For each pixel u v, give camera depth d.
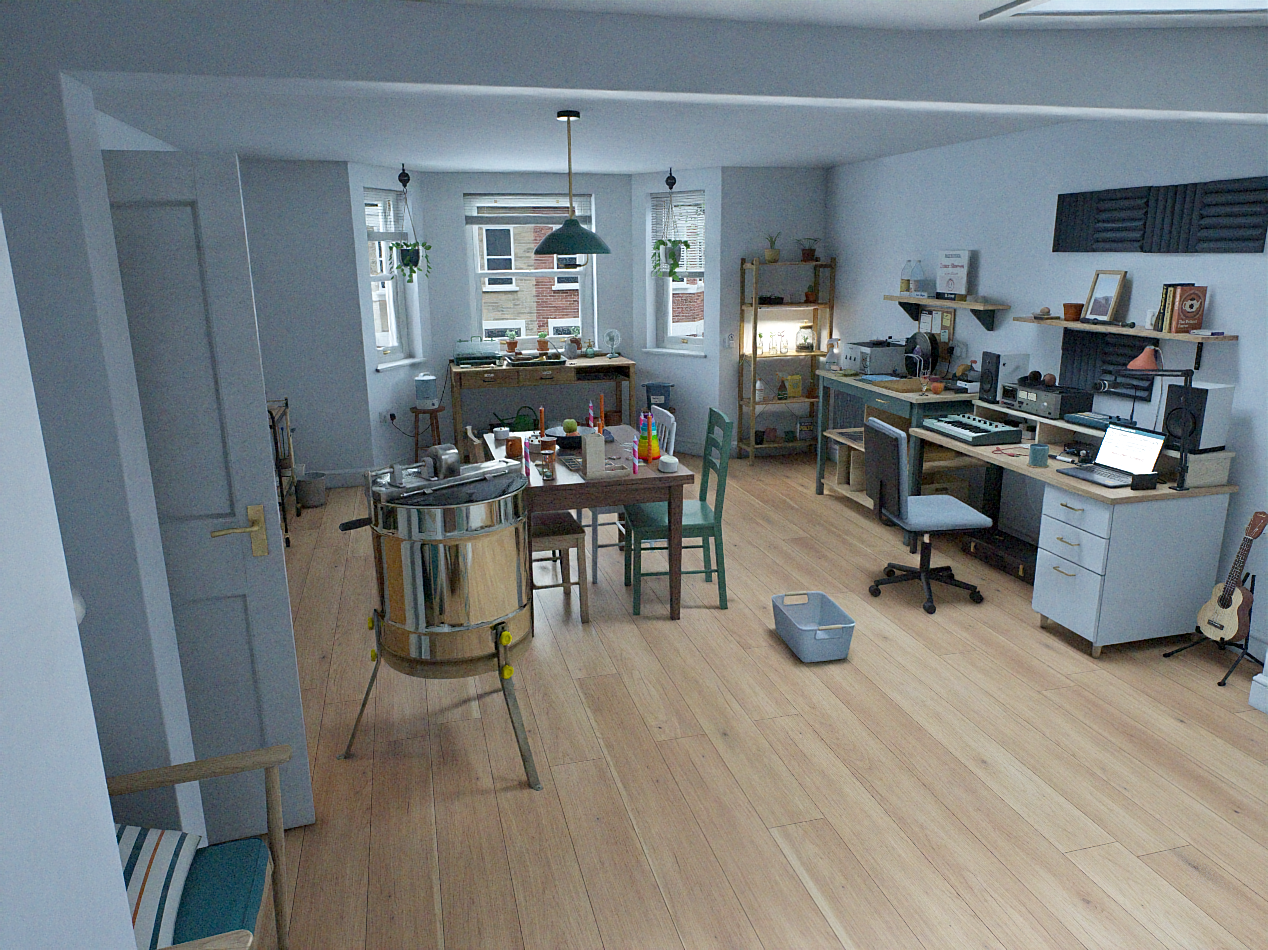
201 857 2.026
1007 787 2.908
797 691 3.550
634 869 2.542
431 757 3.114
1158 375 3.736
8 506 0.876
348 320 6.434
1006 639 3.998
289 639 2.587
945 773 2.988
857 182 6.675
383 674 3.728
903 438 4.094
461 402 7.585
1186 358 3.989
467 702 3.490
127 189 2.192
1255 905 2.380
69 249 1.839
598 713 3.397
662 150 5.716
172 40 1.798
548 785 2.944
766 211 7.061
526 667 3.777
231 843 2.075
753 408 7.083
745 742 3.188
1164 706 3.406
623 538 5.201
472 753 3.136
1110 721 3.303
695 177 7.063
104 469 1.957
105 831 1.065
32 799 0.879
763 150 5.778
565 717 3.371
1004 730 3.249
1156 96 2.423
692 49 2.070
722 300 7.143
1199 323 3.850
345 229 6.281
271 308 6.279
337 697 3.540
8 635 0.855
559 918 2.359
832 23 2.117
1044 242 4.804
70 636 1.005
